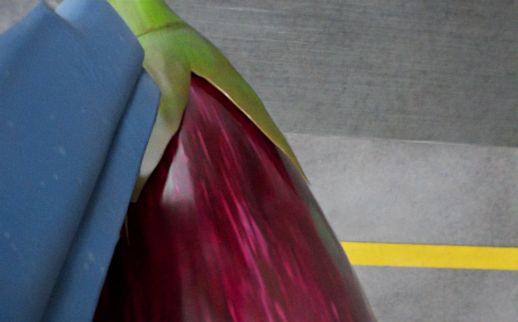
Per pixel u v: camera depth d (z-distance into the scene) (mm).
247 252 82
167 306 77
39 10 53
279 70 412
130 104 59
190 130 88
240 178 87
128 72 60
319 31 397
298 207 91
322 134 445
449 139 458
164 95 87
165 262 79
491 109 444
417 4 391
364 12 392
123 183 51
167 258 79
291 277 83
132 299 78
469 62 420
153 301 78
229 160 87
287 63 409
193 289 78
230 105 94
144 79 64
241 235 82
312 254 88
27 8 372
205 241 81
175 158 85
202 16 384
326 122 439
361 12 392
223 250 81
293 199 91
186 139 87
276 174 91
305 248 87
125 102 57
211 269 79
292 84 419
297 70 413
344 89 424
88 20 60
